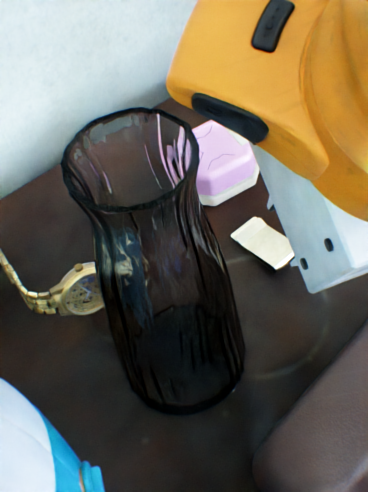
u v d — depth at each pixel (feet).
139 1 2.243
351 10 0.757
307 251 1.319
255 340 1.888
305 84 0.952
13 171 2.357
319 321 1.895
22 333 1.981
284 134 0.976
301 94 0.960
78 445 1.795
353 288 1.933
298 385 1.810
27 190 2.244
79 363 1.913
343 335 1.866
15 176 2.373
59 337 1.961
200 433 1.775
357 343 1.658
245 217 2.094
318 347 1.857
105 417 1.826
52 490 1.171
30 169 2.391
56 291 1.897
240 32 1.001
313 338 1.871
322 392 1.606
